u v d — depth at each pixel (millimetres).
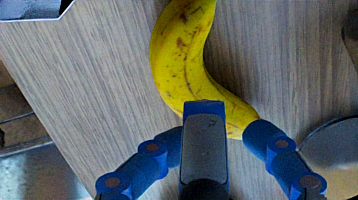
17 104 1801
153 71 323
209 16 297
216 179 171
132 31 333
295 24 339
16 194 1865
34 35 328
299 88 395
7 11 181
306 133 446
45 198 1902
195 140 187
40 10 181
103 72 362
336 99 410
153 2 315
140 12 321
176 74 319
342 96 408
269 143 257
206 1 291
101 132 419
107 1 311
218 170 173
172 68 315
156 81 328
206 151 181
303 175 232
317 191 221
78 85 371
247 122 375
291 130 440
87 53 346
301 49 359
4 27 319
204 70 334
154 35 309
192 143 186
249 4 322
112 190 228
